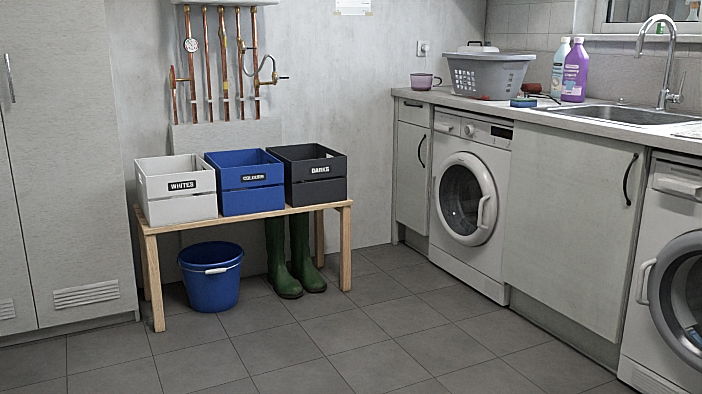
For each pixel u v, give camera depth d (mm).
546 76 2860
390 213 3296
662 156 1751
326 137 2986
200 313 2503
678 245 1692
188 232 2680
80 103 2099
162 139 2614
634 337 1928
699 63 2162
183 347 2234
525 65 2495
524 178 2268
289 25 2743
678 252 1697
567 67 2462
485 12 3233
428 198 2957
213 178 2285
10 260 2130
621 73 2471
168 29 2505
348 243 2652
